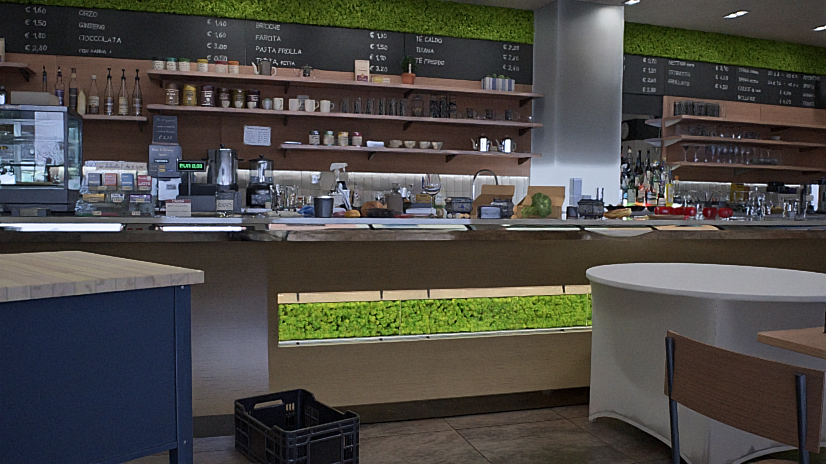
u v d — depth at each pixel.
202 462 2.758
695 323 2.608
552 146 5.790
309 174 5.602
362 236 3.203
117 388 1.557
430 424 3.287
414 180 5.874
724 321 2.533
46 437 1.438
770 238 3.954
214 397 3.095
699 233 3.766
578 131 5.796
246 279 3.168
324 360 3.292
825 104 7.184
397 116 5.501
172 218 2.914
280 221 3.053
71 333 1.471
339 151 5.597
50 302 1.433
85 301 1.491
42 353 1.425
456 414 3.405
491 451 2.943
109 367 1.540
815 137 7.173
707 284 2.760
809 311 2.526
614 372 3.153
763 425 1.263
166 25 5.183
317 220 3.102
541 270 3.617
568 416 3.430
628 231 3.614
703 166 6.570
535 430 3.217
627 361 3.051
